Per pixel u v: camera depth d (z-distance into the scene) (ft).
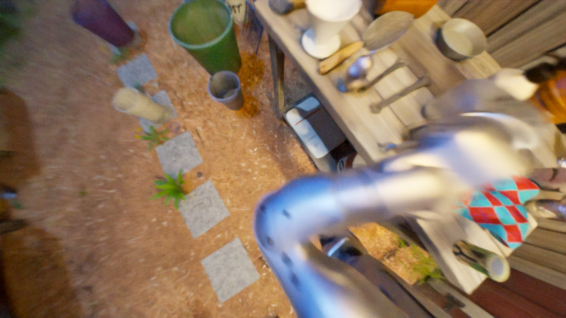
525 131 0.270
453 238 0.865
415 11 1.058
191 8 3.276
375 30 1.095
